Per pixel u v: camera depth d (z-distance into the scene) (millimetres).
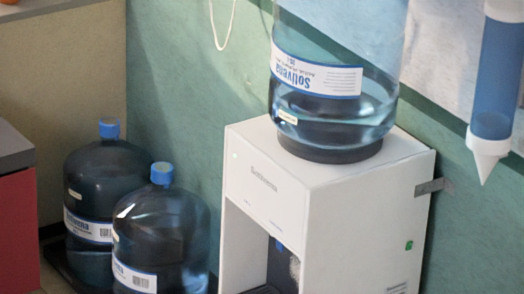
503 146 2612
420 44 2842
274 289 3116
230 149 2891
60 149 4031
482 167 2662
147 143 4045
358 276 2873
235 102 3547
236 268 3088
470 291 2912
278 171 2748
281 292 3117
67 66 3911
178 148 3884
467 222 2861
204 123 3716
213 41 3562
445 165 2874
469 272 2898
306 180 2705
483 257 2845
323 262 2788
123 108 4097
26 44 3799
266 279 3160
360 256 2847
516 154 2677
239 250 3068
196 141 3782
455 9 2721
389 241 2880
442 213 2925
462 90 2765
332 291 2846
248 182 2862
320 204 2704
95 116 4050
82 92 3983
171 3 3702
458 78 2767
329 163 2763
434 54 2812
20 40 3782
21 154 3381
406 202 2854
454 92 2788
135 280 3655
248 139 2839
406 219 2879
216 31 3536
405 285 2979
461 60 2745
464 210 2859
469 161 2804
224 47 3313
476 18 2675
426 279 3035
